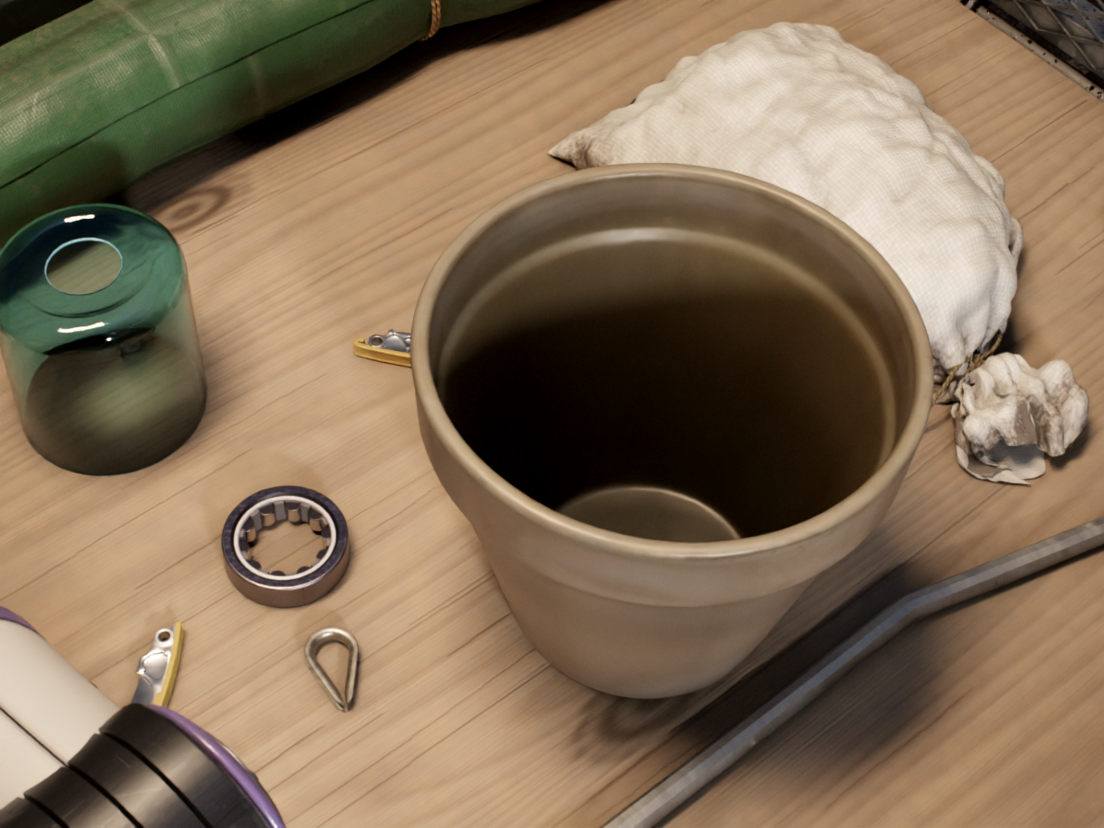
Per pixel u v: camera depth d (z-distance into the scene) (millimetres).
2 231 1079
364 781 916
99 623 970
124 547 1003
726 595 788
